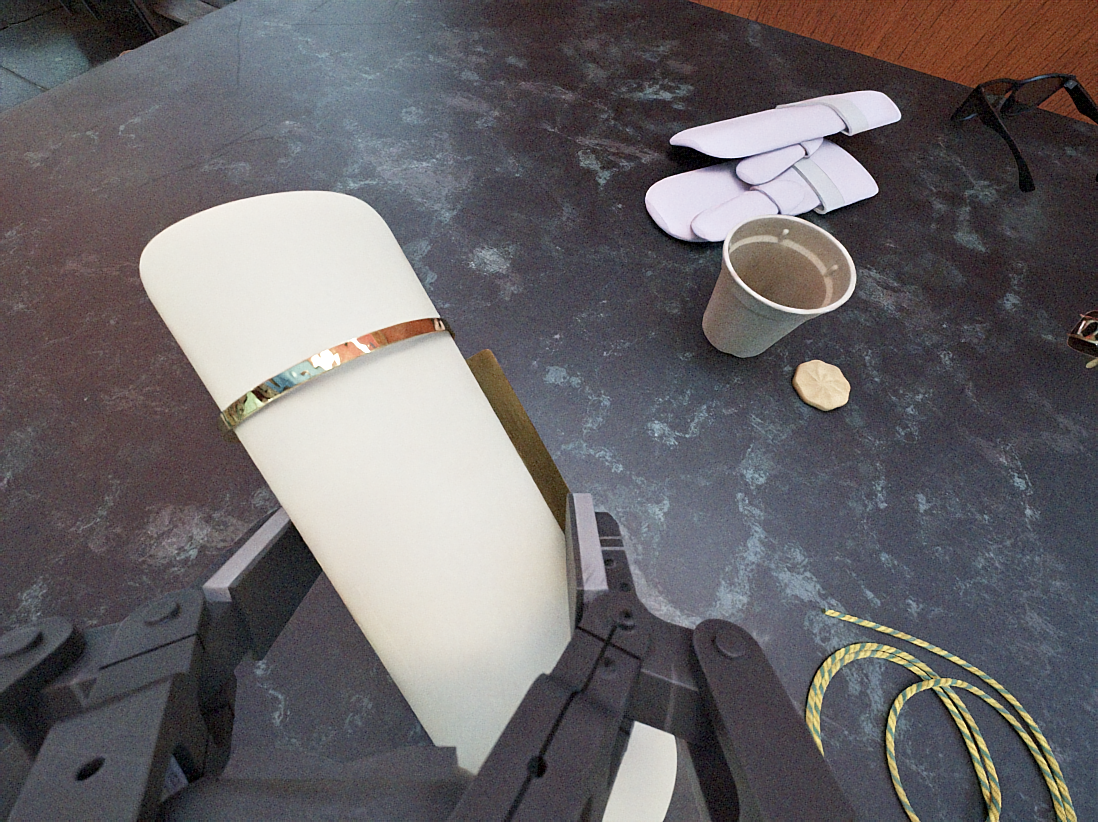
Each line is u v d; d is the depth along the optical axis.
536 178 0.442
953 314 0.383
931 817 0.225
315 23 0.563
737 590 0.271
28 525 0.270
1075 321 0.386
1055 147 0.509
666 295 0.378
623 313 0.367
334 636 0.250
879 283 0.396
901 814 0.225
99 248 0.374
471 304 0.364
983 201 0.457
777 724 0.059
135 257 0.371
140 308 0.347
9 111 0.453
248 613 0.085
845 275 0.290
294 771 0.054
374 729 0.231
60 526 0.270
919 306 0.386
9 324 0.335
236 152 0.440
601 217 0.420
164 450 0.295
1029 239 0.433
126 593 0.255
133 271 0.364
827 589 0.273
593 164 0.456
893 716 0.241
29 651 0.067
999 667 0.258
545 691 0.058
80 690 0.068
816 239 0.306
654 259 0.397
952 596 0.275
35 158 0.422
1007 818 0.226
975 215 0.446
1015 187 0.471
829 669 0.251
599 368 0.341
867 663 0.256
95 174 0.416
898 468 0.313
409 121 0.476
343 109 0.481
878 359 0.357
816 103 0.462
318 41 0.543
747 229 0.310
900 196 0.455
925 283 0.399
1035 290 0.401
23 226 0.382
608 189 0.439
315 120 0.469
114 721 0.053
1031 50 0.514
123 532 0.270
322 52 0.532
